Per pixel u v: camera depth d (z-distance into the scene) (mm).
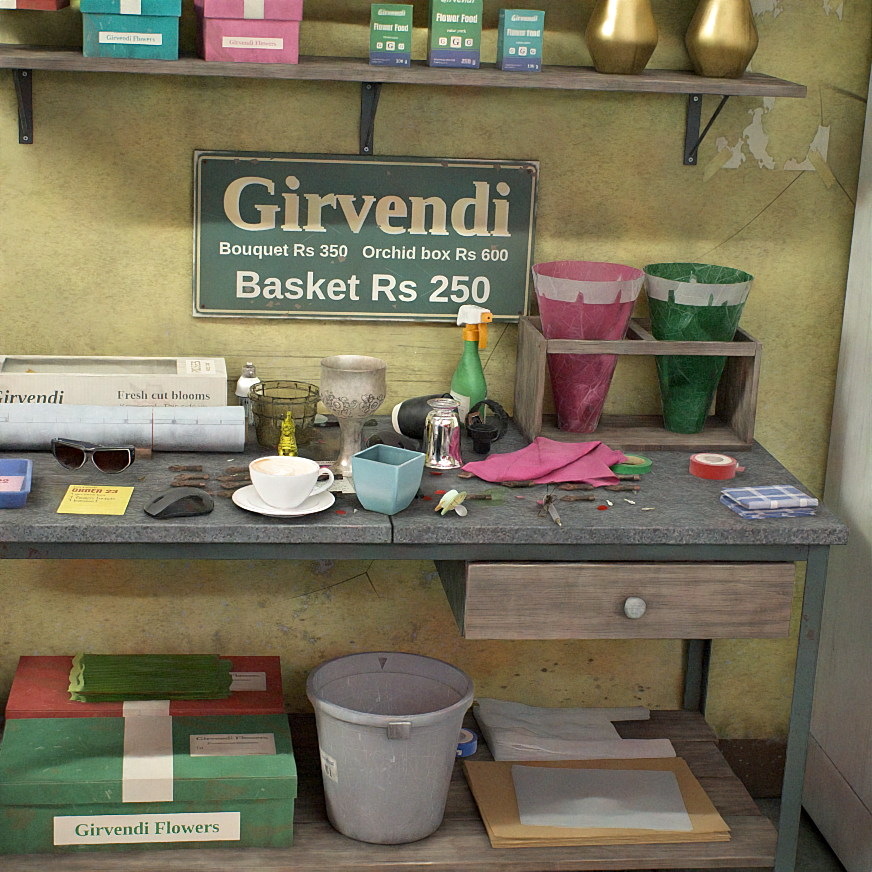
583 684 3620
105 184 3235
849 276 3406
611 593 2879
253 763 3017
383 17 3050
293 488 2783
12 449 3063
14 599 3424
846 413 3414
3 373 3132
